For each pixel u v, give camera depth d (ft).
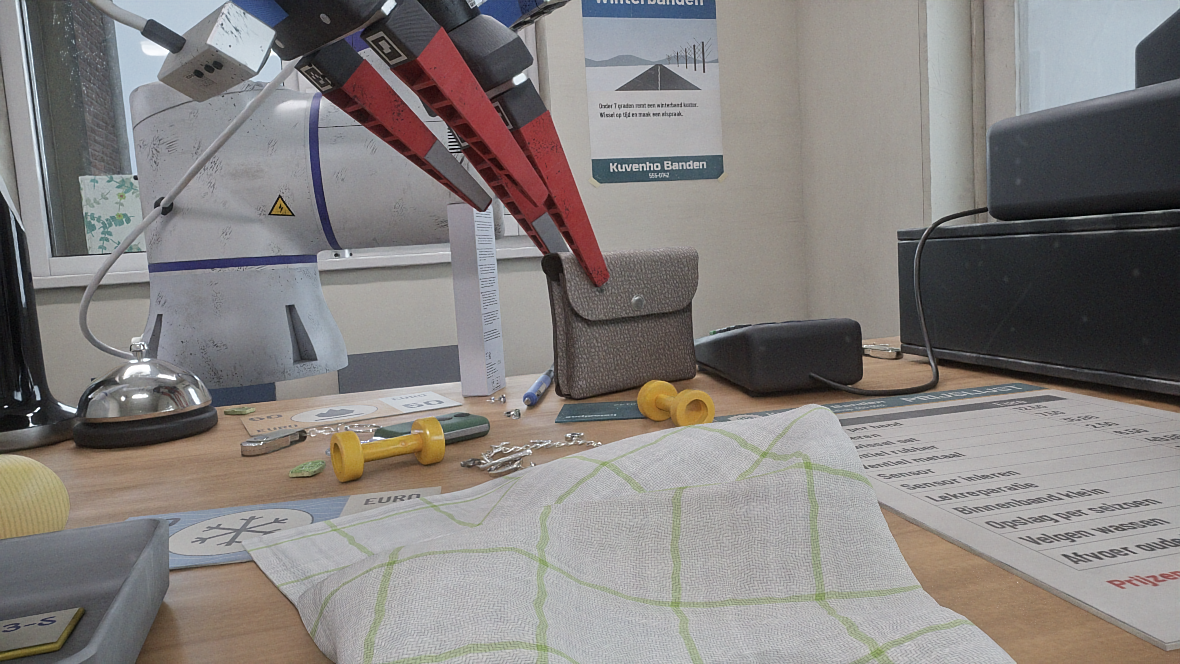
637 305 1.947
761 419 0.987
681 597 0.743
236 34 1.237
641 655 0.640
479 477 1.277
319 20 1.386
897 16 6.894
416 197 2.580
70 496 1.322
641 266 1.955
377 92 1.648
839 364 1.762
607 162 7.970
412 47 1.373
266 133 2.511
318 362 2.648
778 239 8.542
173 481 1.377
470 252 1.999
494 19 1.636
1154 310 1.466
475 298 2.009
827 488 0.798
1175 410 1.422
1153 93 1.472
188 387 1.769
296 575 0.900
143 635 0.736
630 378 1.970
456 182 1.775
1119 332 1.538
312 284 2.737
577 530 0.788
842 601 0.729
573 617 0.661
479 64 1.575
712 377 2.098
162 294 2.551
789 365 1.747
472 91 1.483
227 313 2.513
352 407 1.972
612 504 0.806
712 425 1.005
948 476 1.104
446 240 2.767
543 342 7.933
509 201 1.894
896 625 0.633
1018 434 1.302
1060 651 0.647
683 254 2.035
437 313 7.634
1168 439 1.216
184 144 2.469
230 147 2.491
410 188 2.564
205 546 1.021
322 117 2.545
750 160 8.389
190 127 2.465
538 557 0.716
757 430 0.956
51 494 1.010
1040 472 1.095
